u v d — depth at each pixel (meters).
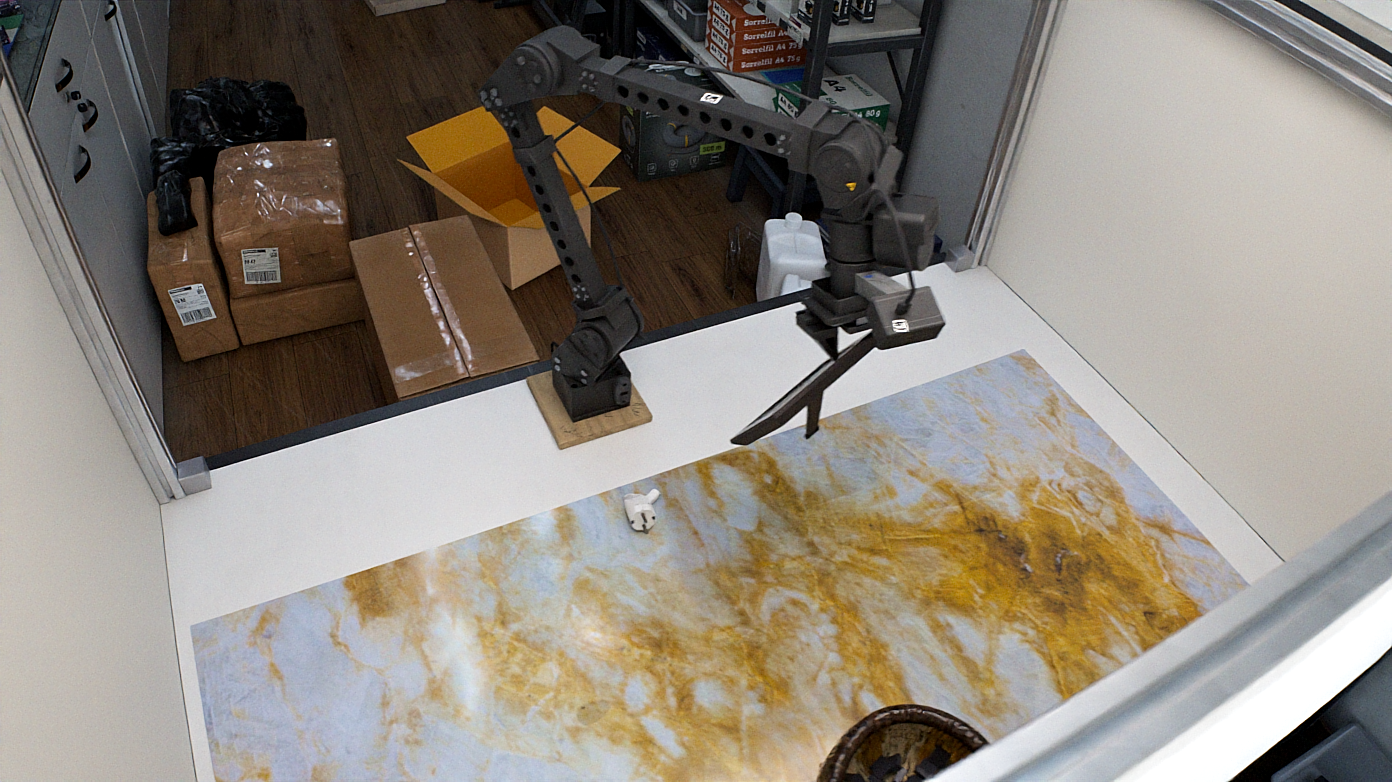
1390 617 0.596
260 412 2.428
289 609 1.158
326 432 1.383
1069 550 1.312
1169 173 1.341
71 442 0.907
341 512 1.277
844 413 1.481
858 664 1.164
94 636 0.801
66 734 0.655
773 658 1.164
